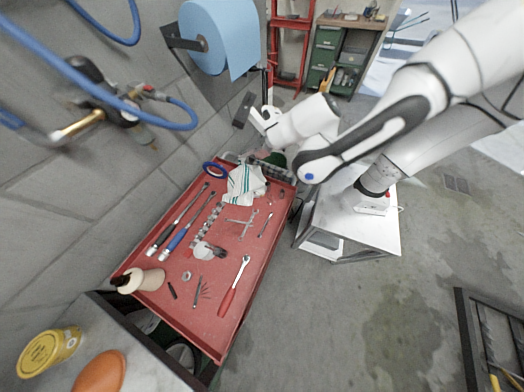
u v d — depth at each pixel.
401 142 0.438
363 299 1.144
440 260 1.272
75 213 0.412
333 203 0.760
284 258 1.304
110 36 0.328
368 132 0.258
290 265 1.275
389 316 1.089
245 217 0.659
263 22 0.830
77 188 0.396
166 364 0.404
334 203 0.760
